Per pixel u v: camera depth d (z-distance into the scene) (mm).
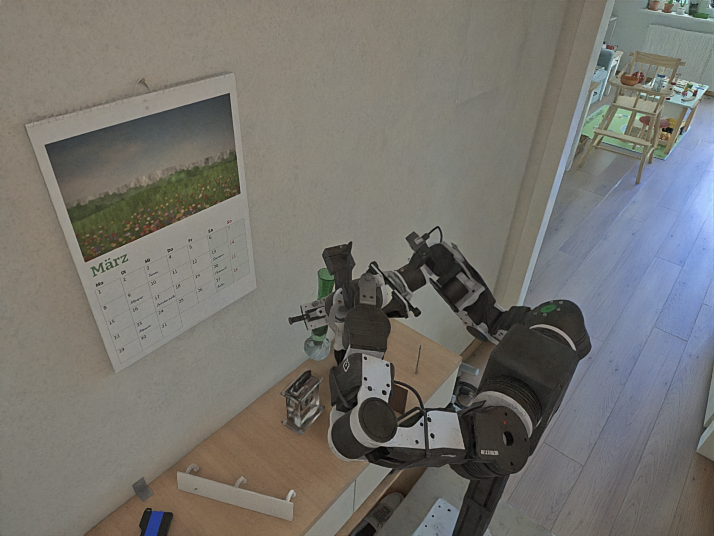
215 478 1002
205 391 1011
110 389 816
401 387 1096
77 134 601
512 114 1674
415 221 1435
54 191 607
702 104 6015
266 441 1076
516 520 1340
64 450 792
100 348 767
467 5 1179
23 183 584
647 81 6720
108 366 793
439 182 1453
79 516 876
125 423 873
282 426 1109
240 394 1111
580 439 2101
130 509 943
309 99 900
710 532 1788
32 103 556
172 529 916
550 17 1591
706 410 2228
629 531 1787
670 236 3466
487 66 1388
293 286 1100
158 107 669
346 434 616
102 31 583
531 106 1783
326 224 1100
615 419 2190
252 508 947
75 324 716
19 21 514
